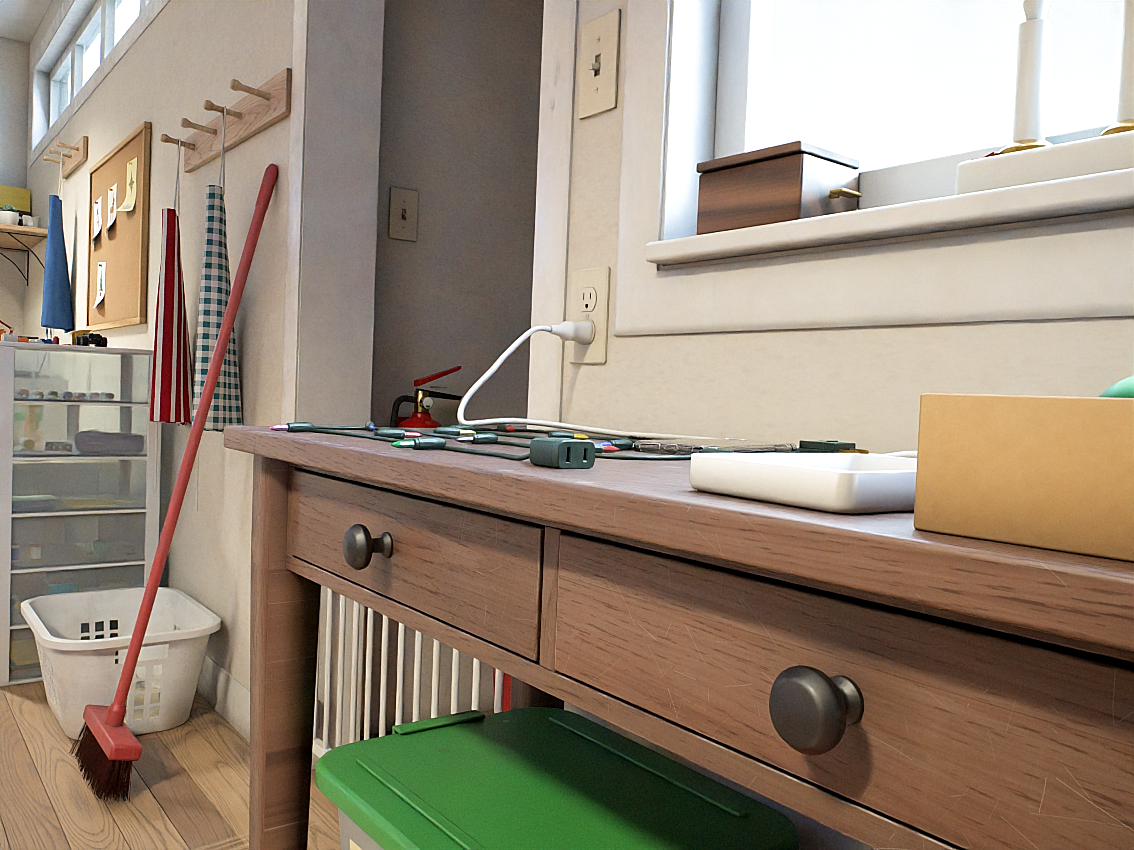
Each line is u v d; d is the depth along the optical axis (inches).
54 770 74.25
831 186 34.60
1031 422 12.04
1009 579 11.33
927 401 13.16
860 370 32.47
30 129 194.83
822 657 15.34
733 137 41.04
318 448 28.45
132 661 73.29
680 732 18.08
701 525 15.49
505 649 23.14
